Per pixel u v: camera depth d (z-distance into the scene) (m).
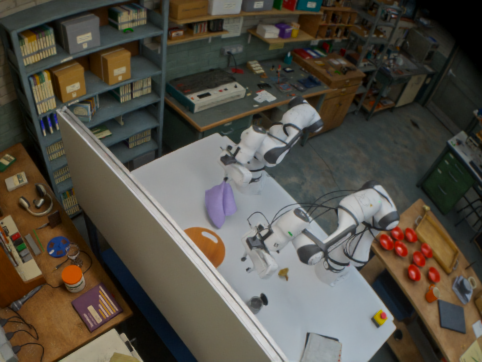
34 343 1.601
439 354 2.323
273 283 1.840
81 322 1.807
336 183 3.283
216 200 1.775
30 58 1.570
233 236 1.936
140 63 2.096
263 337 1.047
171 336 2.431
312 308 1.794
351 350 1.713
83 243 1.969
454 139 2.637
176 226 1.167
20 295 1.814
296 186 3.232
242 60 2.699
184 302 1.400
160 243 1.266
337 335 1.742
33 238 1.979
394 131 3.758
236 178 1.591
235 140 2.718
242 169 1.550
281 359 1.022
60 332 1.786
